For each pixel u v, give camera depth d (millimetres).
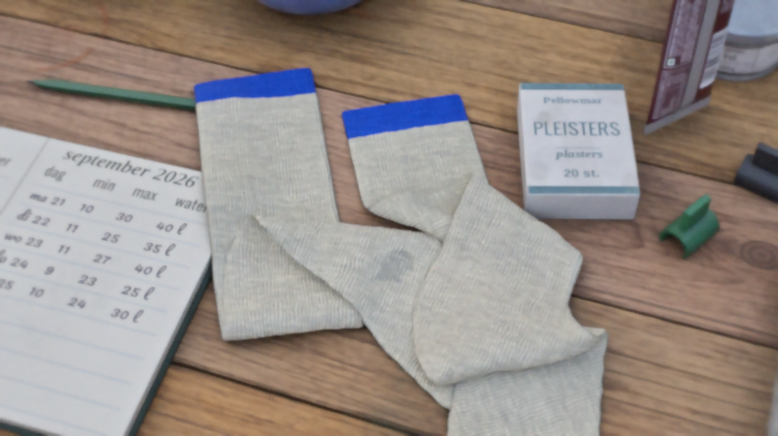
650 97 801
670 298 695
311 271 695
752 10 785
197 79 821
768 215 734
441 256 709
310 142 777
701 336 678
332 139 782
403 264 707
